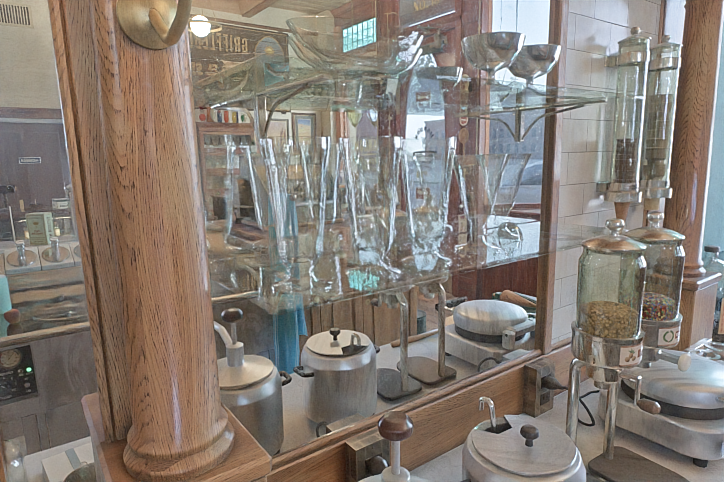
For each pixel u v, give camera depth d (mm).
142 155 483
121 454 584
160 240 499
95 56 485
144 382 525
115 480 537
